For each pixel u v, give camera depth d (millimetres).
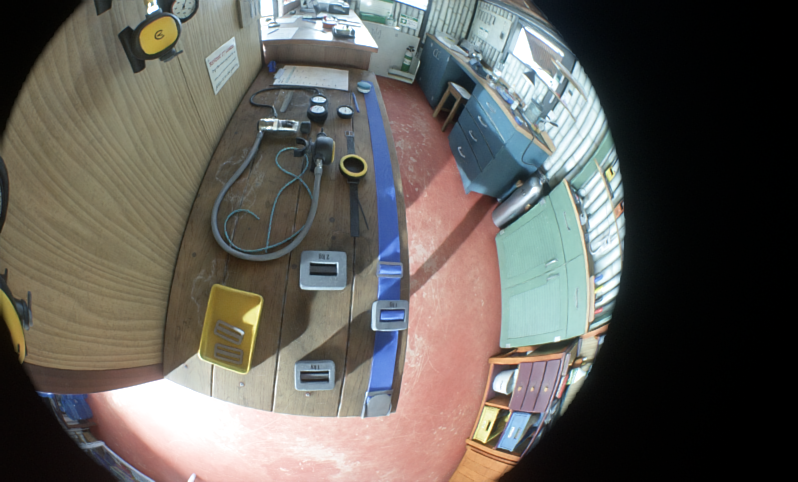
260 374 351
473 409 759
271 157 567
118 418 604
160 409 789
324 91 716
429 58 1740
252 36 605
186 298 410
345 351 376
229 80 562
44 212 94
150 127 294
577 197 409
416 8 1285
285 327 396
